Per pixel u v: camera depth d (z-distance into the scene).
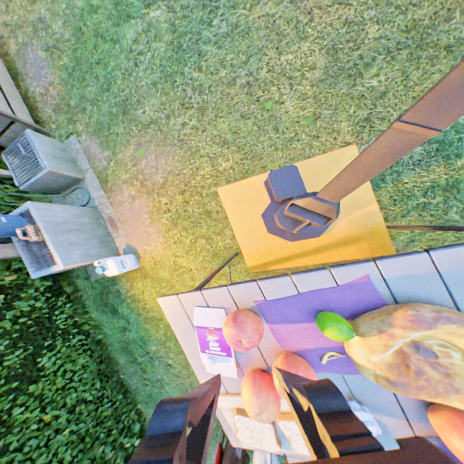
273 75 0.834
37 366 1.089
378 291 0.243
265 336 0.309
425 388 0.212
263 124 0.872
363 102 0.745
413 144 0.144
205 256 1.091
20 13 1.273
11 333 1.061
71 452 1.059
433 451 0.051
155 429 0.068
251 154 0.919
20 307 1.139
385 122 0.733
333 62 0.755
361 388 0.272
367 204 0.379
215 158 0.987
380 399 0.265
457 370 0.207
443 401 0.210
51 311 1.270
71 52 1.164
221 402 0.351
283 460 1.157
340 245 0.408
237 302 0.316
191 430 0.087
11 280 1.161
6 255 1.028
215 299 0.330
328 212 0.260
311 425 0.084
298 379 0.098
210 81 0.929
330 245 0.415
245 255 0.486
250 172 0.938
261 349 0.316
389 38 0.689
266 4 0.787
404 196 0.745
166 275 1.229
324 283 0.264
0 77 1.201
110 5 1.031
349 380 0.275
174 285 1.223
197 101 0.966
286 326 0.293
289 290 0.283
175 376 1.354
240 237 0.482
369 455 0.052
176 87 0.989
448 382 0.210
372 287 0.244
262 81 0.852
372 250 0.390
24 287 1.188
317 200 0.249
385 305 0.243
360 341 0.225
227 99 0.916
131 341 1.445
